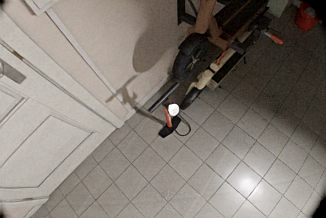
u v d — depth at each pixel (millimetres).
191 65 823
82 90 815
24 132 718
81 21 594
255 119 1309
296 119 1261
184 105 1235
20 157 797
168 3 874
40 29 501
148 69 1177
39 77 614
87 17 601
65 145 1043
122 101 1174
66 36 577
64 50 621
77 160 1275
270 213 1052
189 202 1157
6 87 533
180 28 1131
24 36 462
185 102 1217
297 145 1189
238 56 1379
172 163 1272
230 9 874
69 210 1229
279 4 1534
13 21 410
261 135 1258
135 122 1431
